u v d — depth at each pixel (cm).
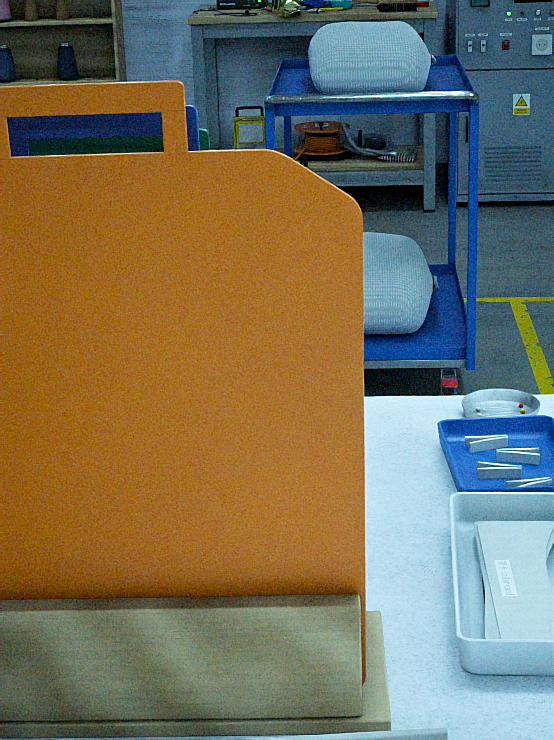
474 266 369.9
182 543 92.7
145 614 93.1
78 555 93.3
